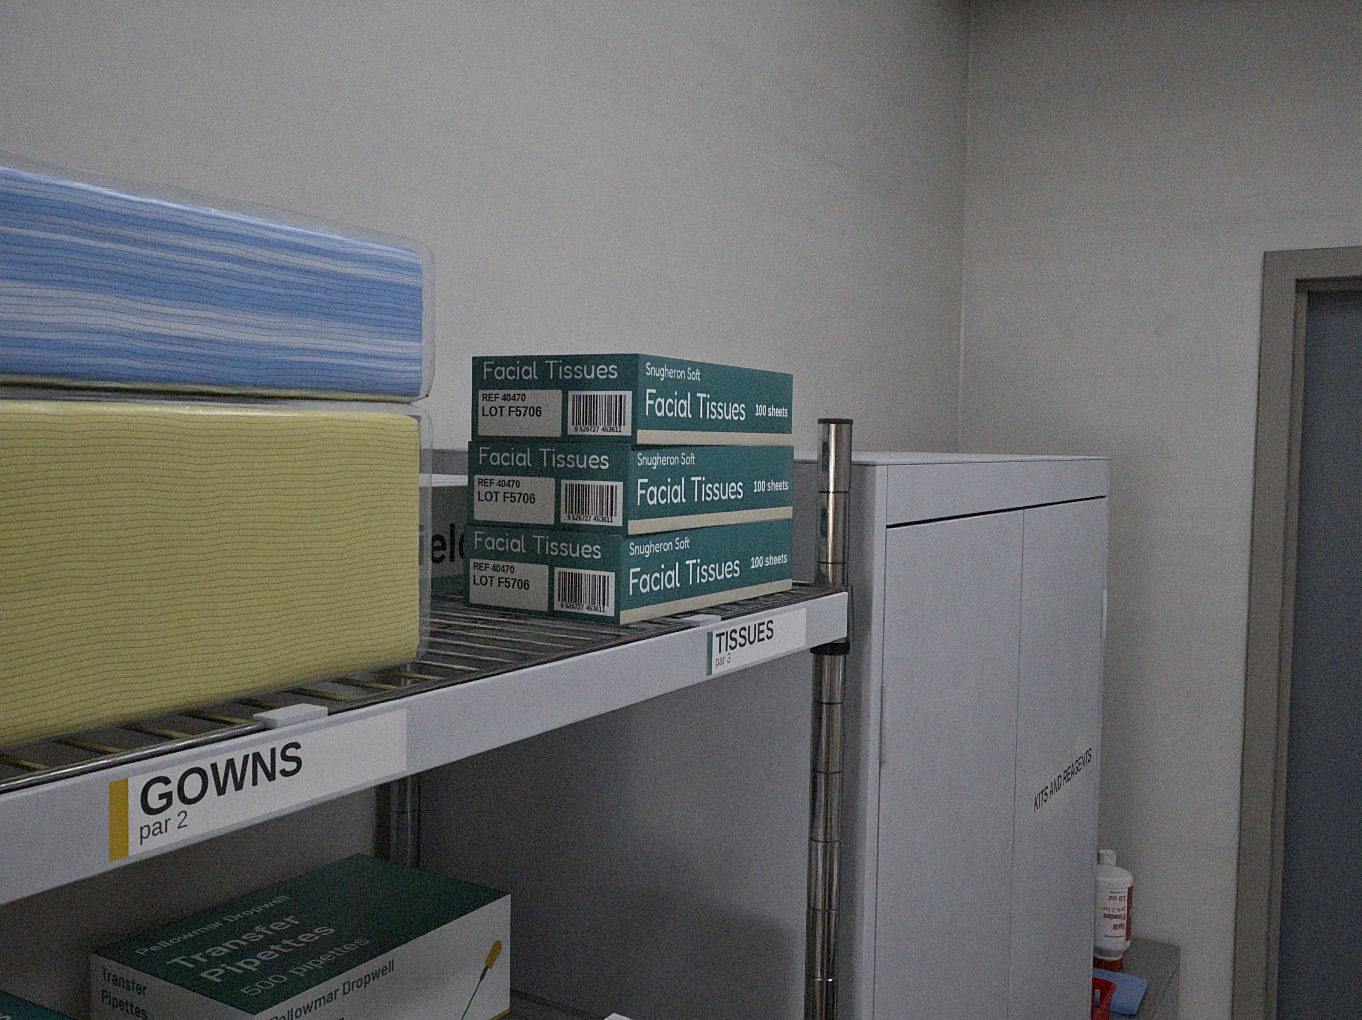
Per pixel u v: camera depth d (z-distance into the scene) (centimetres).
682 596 73.5
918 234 224.8
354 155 107.4
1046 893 141.5
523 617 74.7
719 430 76.2
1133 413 230.9
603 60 138.6
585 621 69.4
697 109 156.4
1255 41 218.1
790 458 85.2
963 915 115.2
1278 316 216.7
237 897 100.1
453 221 118.6
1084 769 155.1
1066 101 235.2
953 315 243.1
